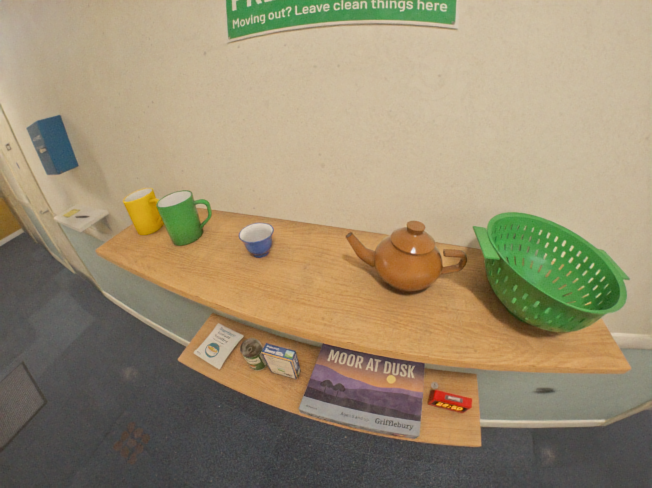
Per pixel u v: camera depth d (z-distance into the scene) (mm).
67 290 1737
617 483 504
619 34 157
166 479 722
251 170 485
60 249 1732
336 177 442
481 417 920
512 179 341
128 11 318
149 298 1181
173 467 781
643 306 348
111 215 808
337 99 360
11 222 2578
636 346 399
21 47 427
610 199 281
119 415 938
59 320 1415
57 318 1428
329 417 564
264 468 858
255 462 879
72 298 1659
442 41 263
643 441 596
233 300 334
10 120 748
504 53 242
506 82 264
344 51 312
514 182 343
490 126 310
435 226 438
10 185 1531
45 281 1801
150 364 1278
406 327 294
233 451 914
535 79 244
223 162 493
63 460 630
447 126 334
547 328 215
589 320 177
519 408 790
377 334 288
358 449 956
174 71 391
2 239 2429
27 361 1022
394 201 436
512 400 754
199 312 996
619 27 152
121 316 1583
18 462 532
